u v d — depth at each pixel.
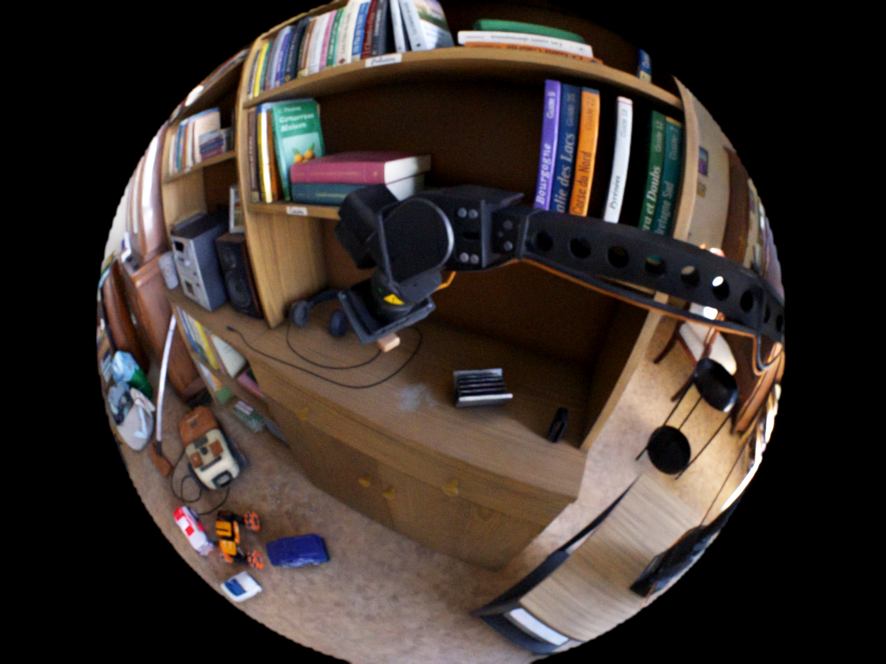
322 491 1.207
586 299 0.641
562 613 0.326
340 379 0.673
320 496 1.185
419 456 0.588
